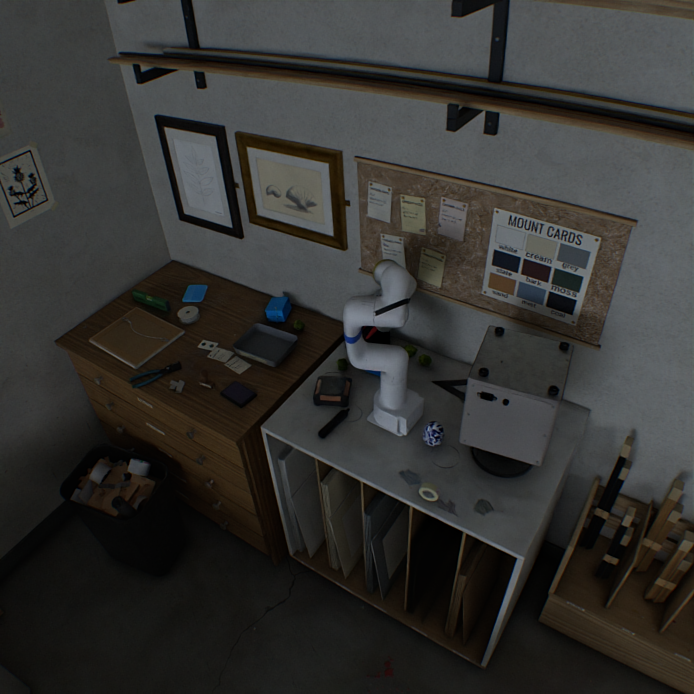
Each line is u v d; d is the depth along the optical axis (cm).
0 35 170.6
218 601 231.8
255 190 208.5
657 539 183.8
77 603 232.8
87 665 212.8
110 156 223.1
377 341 202.2
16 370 218.9
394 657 211.1
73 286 229.2
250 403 194.9
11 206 195.0
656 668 192.1
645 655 191.3
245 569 242.4
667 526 178.0
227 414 191.6
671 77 115.8
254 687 205.2
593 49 121.7
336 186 185.7
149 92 211.6
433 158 161.8
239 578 239.3
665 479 179.8
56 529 261.1
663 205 132.8
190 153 216.8
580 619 200.9
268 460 195.1
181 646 218.0
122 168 229.9
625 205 138.3
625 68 120.2
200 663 212.7
